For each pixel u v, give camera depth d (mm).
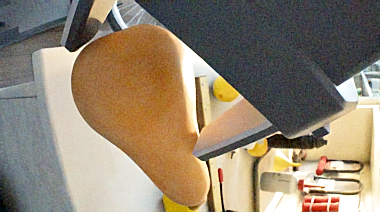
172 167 132
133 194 322
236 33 67
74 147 258
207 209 468
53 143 243
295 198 879
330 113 71
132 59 108
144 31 121
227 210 530
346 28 57
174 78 116
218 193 473
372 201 706
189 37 72
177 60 119
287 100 74
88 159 271
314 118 74
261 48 67
